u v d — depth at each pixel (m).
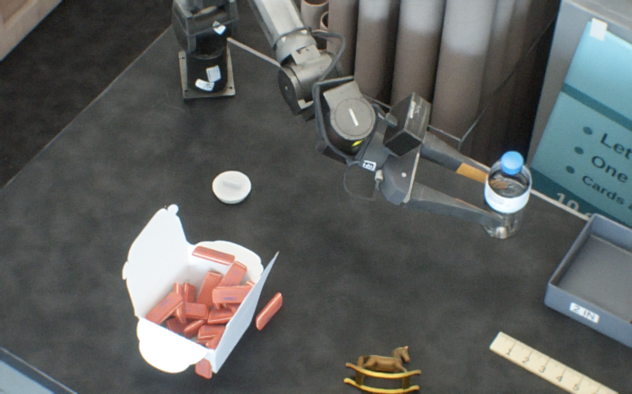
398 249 2.171
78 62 3.622
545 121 2.693
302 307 2.105
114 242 2.166
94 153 2.267
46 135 3.477
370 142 1.922
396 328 2.087
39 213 2.195
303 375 2.036
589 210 2.782
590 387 2.031
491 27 2.501
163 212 1.972
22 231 2.174
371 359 2.029
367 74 2.660
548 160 2.757
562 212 2.221
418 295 2.122
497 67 2.653
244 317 2.006
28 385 2.179
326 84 1.921
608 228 2.163
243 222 2.194
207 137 2.293
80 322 2.080
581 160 2.703
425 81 2.643
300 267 2.147
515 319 2.102
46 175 2.239
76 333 2.068
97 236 2.172
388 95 2.777
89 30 3.688
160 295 2.030
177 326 2.045
